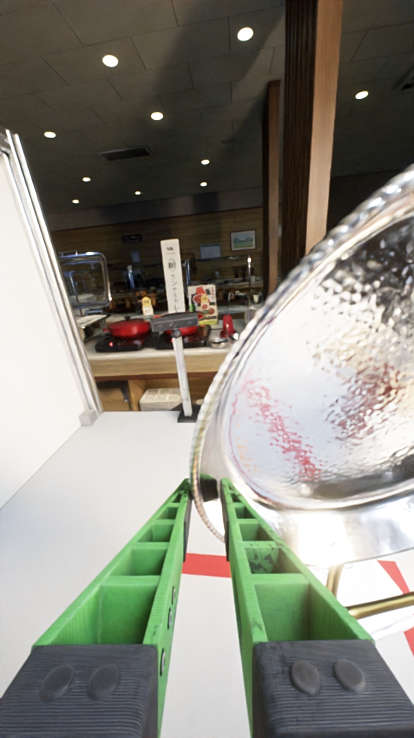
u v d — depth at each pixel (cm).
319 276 10.2
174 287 190.9
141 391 174.3
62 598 37.1
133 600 5.9
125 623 5.8
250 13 142.3
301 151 117.9
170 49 161.6
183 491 12.0
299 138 123.5
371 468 18.6
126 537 44.9
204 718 26.1
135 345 147.4
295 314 10.9
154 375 121.6
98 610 5.8
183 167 364.1
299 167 121.4
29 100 195.3
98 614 5.8
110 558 41.9
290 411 14.1
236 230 531.0
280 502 19.1
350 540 19.7
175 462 61.1
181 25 145.7
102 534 45.8
